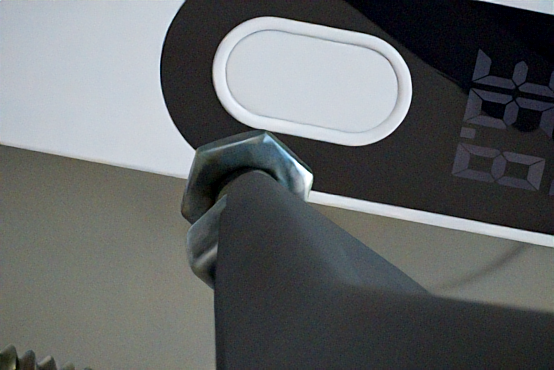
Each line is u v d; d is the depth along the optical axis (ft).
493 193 0.707
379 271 0.231
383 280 0.228
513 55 0.686
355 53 0.688
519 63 0.687
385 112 0.697
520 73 0.688
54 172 0.790
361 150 0.703
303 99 0.696
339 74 0.692
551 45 0.684
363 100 0.695
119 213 0.802
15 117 0.704
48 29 0.690
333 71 0.692
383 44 0.685
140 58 0.693
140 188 0.798
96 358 0.829
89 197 0.797
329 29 0.684
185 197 0.303
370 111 0.697
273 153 0.300
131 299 0.819
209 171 0.300
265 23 0.684
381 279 0.227
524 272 0.840
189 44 0.690
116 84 0.697
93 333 0.824
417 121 0.698
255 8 0.684
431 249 0.829
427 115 0.696
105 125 0.704
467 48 0.686
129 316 0.823
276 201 0.229
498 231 0.713
